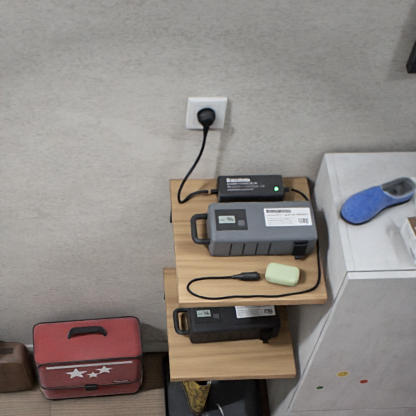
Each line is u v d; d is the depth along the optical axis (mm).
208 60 1646
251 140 1861
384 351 2043
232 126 1817
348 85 1725
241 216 1830
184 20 1556
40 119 1769
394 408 2374
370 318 1888
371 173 1862
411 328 1942
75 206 2043
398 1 1541
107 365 2438
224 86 1710
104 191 1996
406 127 1848
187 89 1713
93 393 2631
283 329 2226
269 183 1915
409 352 2055
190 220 1859
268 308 2170
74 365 2412
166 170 1938
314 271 1856
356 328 1928
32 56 1615
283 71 1681
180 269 1848
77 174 1935
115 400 2667
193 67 1660
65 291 2395
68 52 1610
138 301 2465
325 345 1998
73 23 1549
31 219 2081
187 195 1945
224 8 1536
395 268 1744
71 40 1585
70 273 2311
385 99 1766
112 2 1512
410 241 1749
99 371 2468
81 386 2553
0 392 2669
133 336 2443
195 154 1893
